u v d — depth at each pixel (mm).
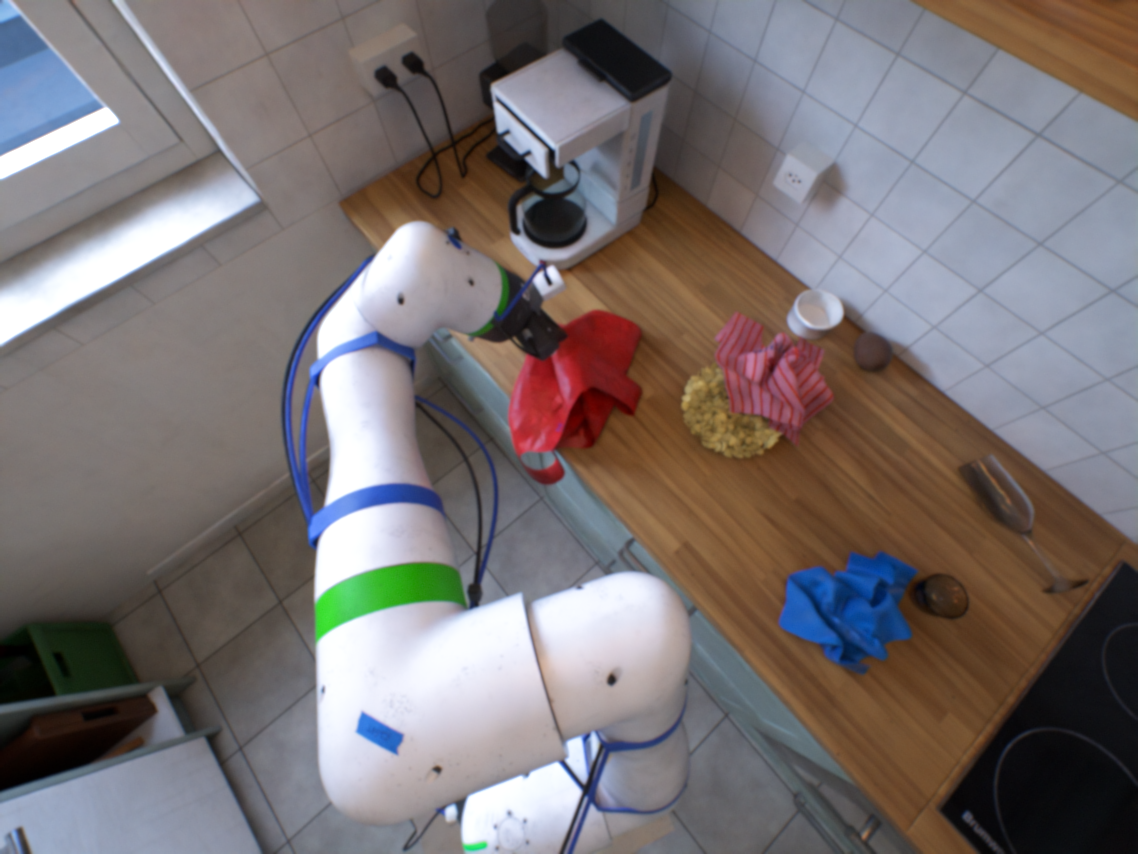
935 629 754
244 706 1531
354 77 947
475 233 1052
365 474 449
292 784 1454
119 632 1615
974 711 713
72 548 1334
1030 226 645
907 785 681
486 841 593
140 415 1174
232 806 1327
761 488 838
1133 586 767
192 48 762
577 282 1001
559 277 674
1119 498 773
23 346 904
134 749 1336
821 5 674
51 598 1417
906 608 765
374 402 508
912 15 606
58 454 1106
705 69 870
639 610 362
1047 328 704
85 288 902
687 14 832
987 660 737
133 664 1579
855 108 721
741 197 982
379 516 417
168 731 1362
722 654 996
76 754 1235
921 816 668
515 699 330
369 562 390
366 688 339
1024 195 630
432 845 795
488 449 1833
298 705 1530
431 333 587
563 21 1061
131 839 1051
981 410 863
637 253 1027
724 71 844
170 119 935
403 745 322
